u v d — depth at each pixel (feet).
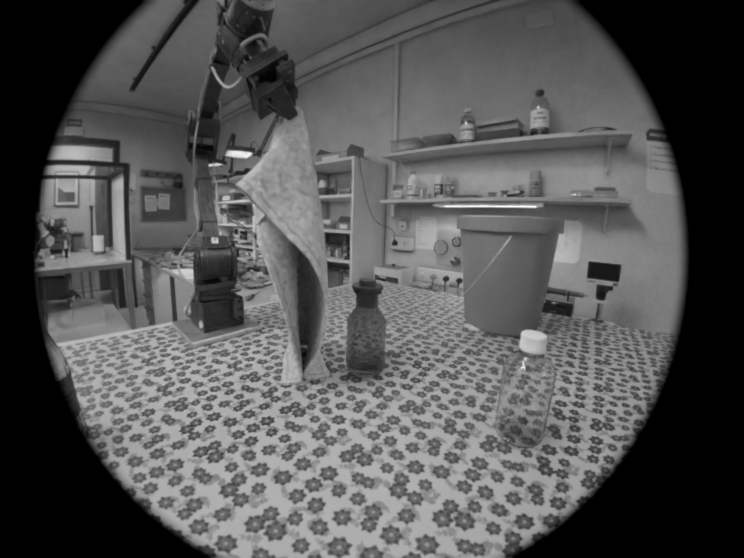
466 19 5.218
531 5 4.413
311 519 0.752
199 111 2.071
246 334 2.104
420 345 2.009
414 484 0.889
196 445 1.001
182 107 11.186
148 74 8.109
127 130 10.850
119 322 7.798
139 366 1.522
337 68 7.499
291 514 0.763
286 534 0.696
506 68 4.875
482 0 4.914
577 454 0.955
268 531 0.698
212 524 0.690
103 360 1.526
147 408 1.172
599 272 3.377
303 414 1.245
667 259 3.566
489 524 0.721
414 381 1.544
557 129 4.467
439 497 0.834
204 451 0.976
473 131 5.065
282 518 0.747
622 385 1.393
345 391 1.437
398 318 2.562
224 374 1.535
